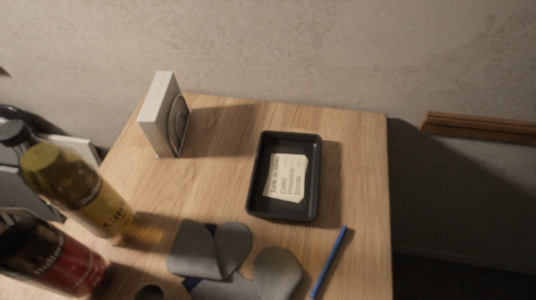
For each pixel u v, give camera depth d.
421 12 0.554
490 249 1.280
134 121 0.765
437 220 1.163
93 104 0.961
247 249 0.562
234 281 0.530
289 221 0.594
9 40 0.800
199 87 0.814
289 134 0.689
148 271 0.547
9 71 0.903
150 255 0.564
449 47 0.598
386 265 0.540
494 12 0.532
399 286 1.390
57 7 0.689
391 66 0.656
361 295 0.513
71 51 0.792
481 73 0.631
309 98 0.774
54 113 1.043
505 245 1.227
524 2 0.511
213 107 0.784
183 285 0.530
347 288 0.520
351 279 0.528
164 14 0.654
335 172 0.657
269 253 0.556
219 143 0.714
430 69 0.645
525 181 0.884
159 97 0.629
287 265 0.542
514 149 0.789
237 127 0.741
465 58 0.611
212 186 0.646
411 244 1.384
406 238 1.342
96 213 0.480
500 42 0.572
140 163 0.688
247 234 0.578
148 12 0.657
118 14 0.674
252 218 0.601
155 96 0.631
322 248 0.561
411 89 0.695
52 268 0.406
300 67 0.702
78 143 1.075
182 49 0.721
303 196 0.621
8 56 0.851
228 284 0.527
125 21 0.686
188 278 0.535
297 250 0.561
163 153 0.677
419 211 1.132
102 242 0.582
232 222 0.594
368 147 0.693
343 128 0.729
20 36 0.781
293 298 0.513
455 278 1.402
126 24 0.692
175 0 0.623
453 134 0.768
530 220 1.046
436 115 0.728
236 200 0.625
